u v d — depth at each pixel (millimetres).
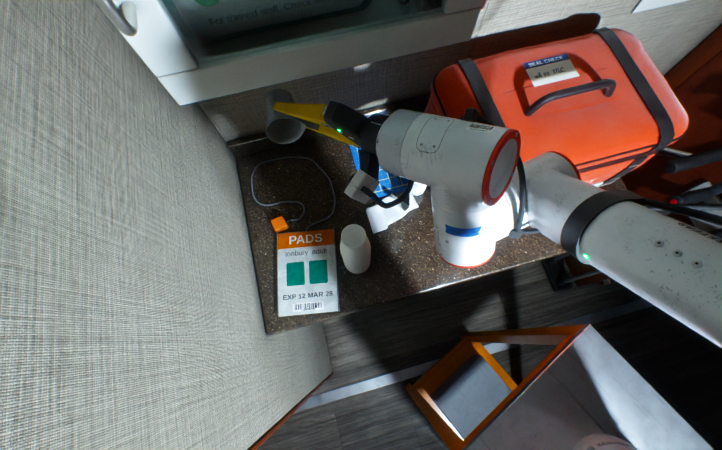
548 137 555
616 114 568
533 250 726
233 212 681
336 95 720
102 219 297
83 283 258
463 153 330
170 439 311
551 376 654
